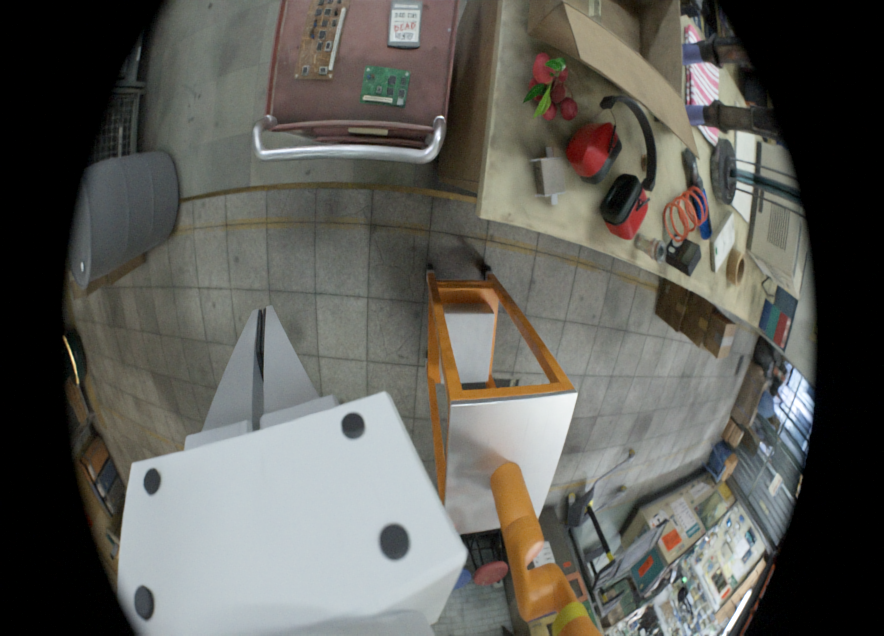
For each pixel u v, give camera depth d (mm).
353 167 1187
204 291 1264
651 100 234
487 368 1274
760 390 2054
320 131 732
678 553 2002
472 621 1695
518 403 623
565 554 1904
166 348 1334
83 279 419
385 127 498
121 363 1281
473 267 1432
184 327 1313
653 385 1954
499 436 652
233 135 1001
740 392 2488
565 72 338
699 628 2175
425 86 481
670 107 245
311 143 1111
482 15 472
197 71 785
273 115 451
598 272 1513
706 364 2037
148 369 1359
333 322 1451
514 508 587
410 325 1508
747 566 1666
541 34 319
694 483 2838
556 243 1426
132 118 660
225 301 1312
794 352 512
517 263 1447
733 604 1600
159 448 1652
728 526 2249
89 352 1134
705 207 423
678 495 2712
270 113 446
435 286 1175
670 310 1508
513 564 502
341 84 456
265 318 121
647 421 2120
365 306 1442
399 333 1517
